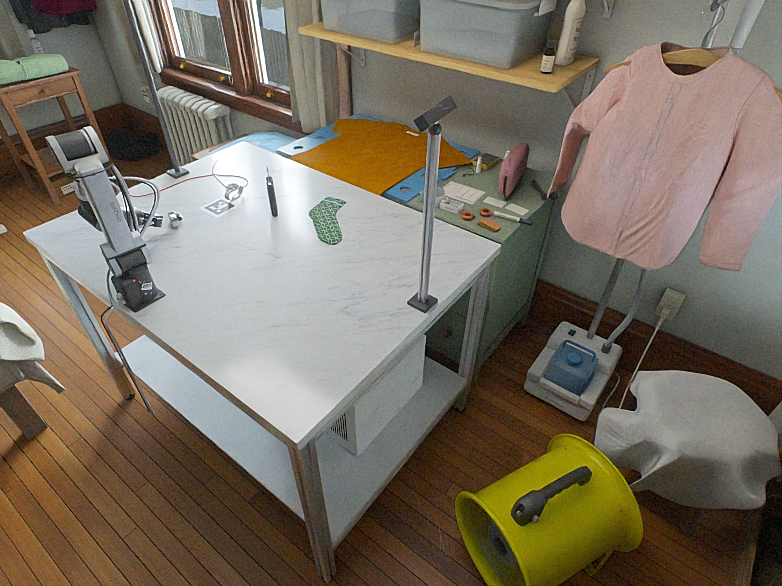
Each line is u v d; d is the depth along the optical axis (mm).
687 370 2045
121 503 1728
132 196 1695
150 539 1638
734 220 1383
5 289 2590
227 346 1169
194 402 1778
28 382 2127
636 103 1329
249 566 1578
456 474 1829
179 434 1942
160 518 1691
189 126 3132
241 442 1657
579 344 1954
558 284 2243
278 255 1447
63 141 1033
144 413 2014
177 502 1734
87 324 1763
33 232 1521
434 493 1772
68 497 1742
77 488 1768
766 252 1651
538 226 1935
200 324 1224
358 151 2055
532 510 1274
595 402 1912
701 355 1975
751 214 1352
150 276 1268
